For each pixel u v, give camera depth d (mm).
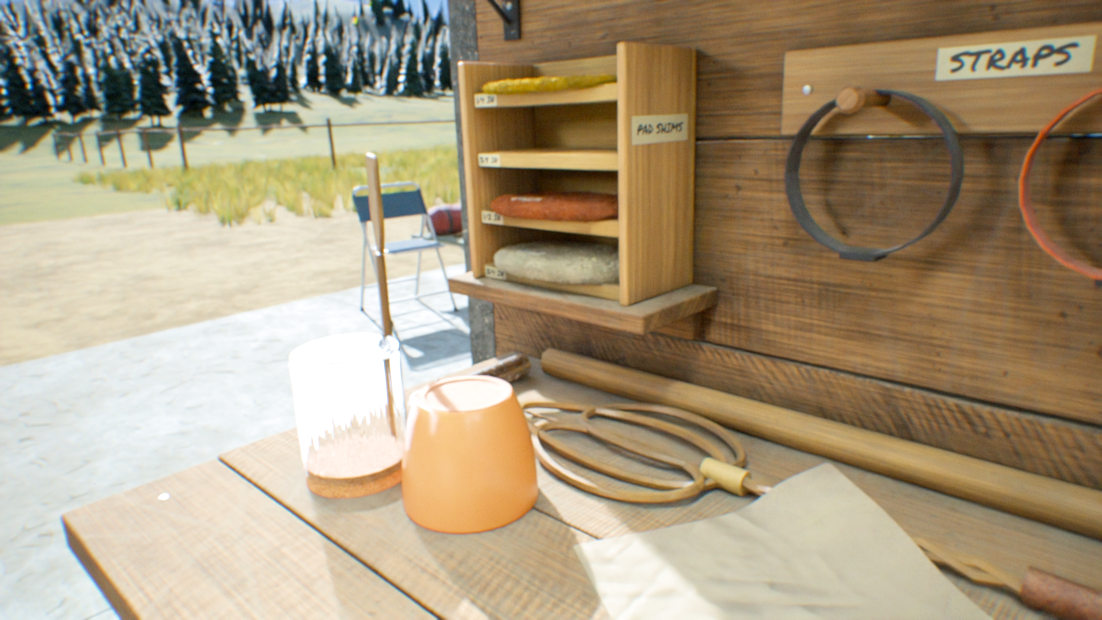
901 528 561
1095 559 514
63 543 2128
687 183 745
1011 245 571
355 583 520
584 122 832
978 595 482
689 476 654
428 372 3449
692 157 745
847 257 615
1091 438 562
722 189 740
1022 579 471
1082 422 574
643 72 662
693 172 750
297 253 6804
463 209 1036
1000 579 478
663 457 660
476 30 939
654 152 694
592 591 501
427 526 583
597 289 738
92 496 2397
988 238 581
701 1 711
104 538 591
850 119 619
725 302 766
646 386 803
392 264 6100
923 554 508
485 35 929
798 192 654
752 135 704
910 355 644
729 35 698
